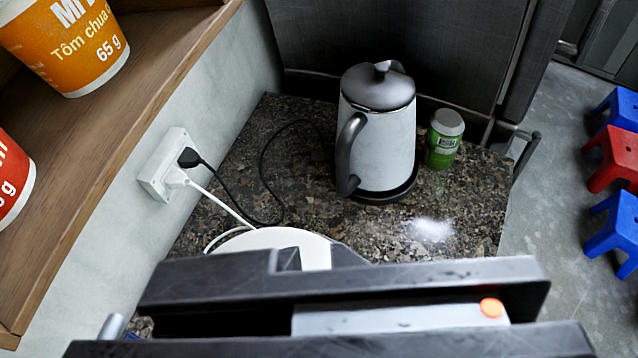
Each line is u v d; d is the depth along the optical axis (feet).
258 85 2.443
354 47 1.766
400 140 1.483
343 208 2.017
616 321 2.594
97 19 0.657
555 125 3.476
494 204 1.598
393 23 1.436
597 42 2.681
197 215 2.447
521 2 0.843
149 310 0.261
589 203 3.052
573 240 3.118
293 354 0.180
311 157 2.058
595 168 3.050
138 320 2.397
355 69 1.437
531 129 3.680
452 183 1.747
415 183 1.846
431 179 1.813
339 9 1.558
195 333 0.266
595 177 2.893
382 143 1.514
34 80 1.002
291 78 2.361
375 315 0.186
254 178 2.343
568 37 3.024
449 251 1.671
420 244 1.757
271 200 2.241
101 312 2.165
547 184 3.438
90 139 0.739
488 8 0.987
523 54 1.056
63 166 0.749
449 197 1.738
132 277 2.267
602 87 3.067
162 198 2.002
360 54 1.790
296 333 0.200
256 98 2.501
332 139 2.177
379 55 1.708
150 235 2.232
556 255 3.220
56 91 0.898
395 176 1.712
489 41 1.136
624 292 2.590
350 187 1.795
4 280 0.718
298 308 0.213
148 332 2.337
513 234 3.587
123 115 0.717
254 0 1.938
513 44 1.050
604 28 2.428
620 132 2.443
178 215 2.376
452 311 0.165
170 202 2.248
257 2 1.971
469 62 1.332
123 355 0.227
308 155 2.220
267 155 2.354
